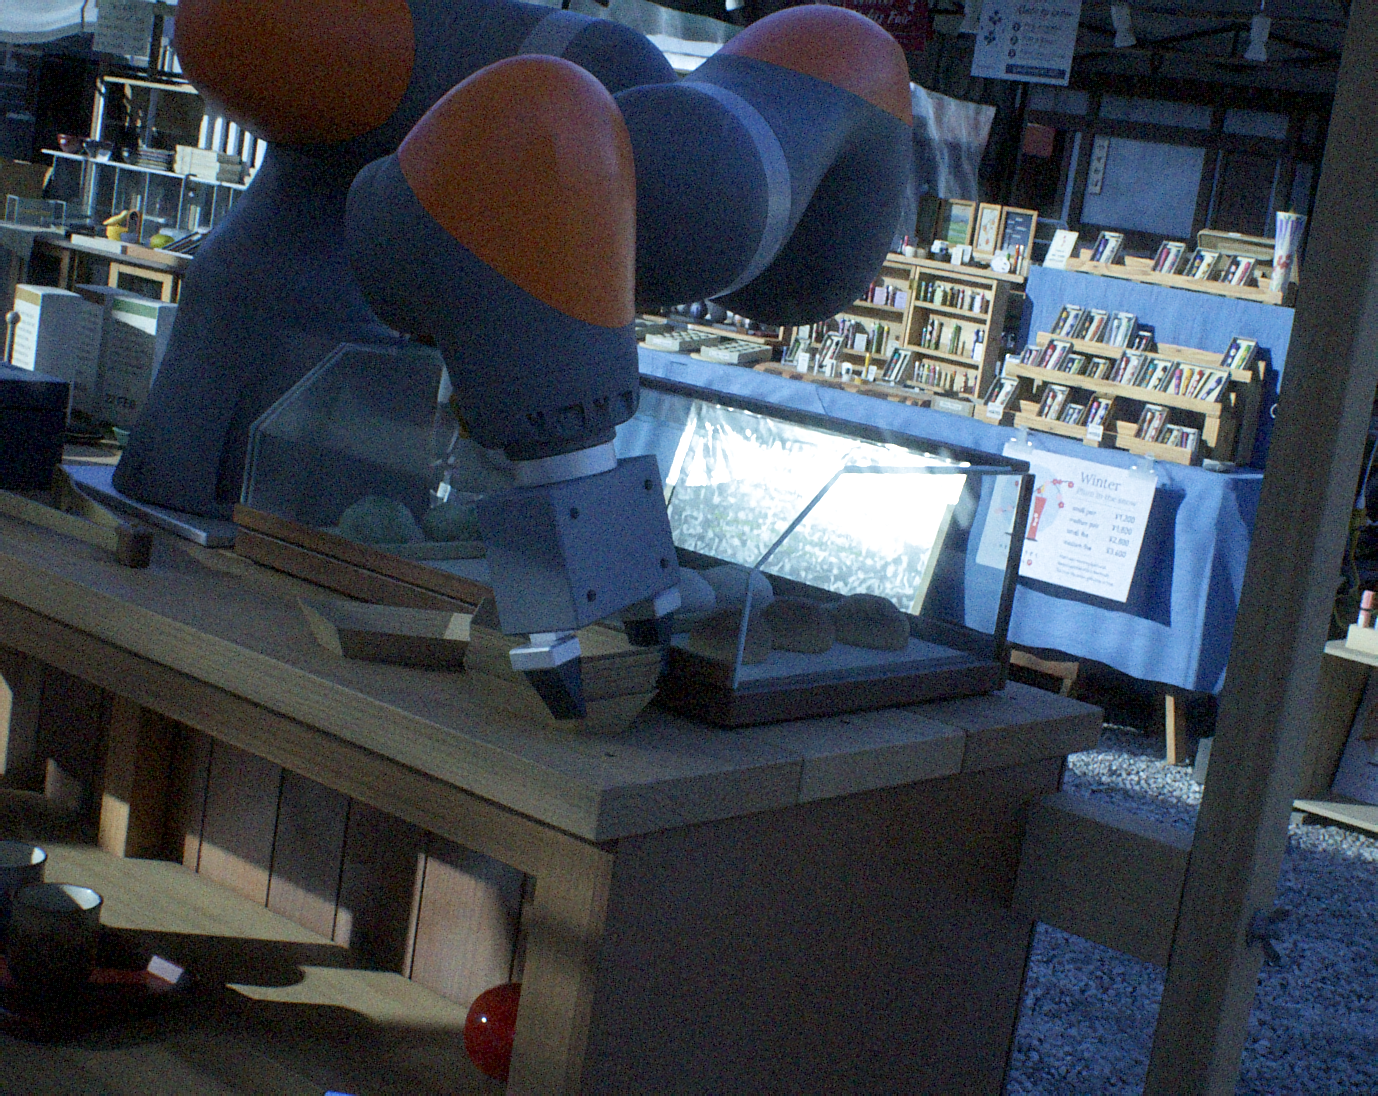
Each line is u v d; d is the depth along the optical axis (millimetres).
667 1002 1241
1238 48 7903
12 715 2318
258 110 1641
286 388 1673
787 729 1333
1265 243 5635
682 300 1369
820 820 1318
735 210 1338
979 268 6037
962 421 5601
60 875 2050
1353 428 1377
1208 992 1424
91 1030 1720
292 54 1605
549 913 1210
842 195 1518
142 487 1693
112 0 8782
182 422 1689
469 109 1167
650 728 1283
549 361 1187
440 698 1276
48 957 1726
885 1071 1436
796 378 5999
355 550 1489
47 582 1448
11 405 1696
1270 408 5496
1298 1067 3396
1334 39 7673
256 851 2070
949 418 5624
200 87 1654
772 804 1260
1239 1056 1452
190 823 2131
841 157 1489
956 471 1425
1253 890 1411
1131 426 5453
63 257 7781
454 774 1211
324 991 1877
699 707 1310
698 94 1352
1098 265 5802
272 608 1441
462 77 1603
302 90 1615
